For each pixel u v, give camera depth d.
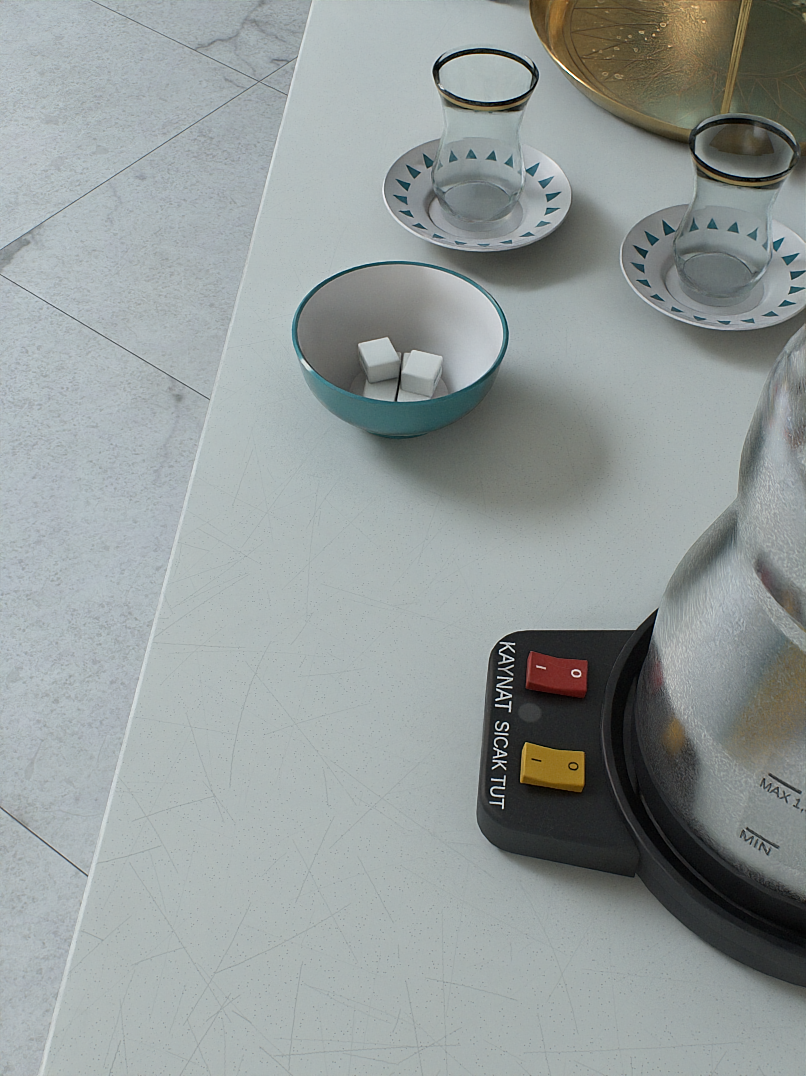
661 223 0.938
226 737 0.714
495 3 1.125
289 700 0.728
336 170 0.992
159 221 2.394
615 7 1.122
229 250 2.353
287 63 2.680
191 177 2.467
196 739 0.713
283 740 0.714
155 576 1.941
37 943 1.621
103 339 2.219
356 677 0.737
